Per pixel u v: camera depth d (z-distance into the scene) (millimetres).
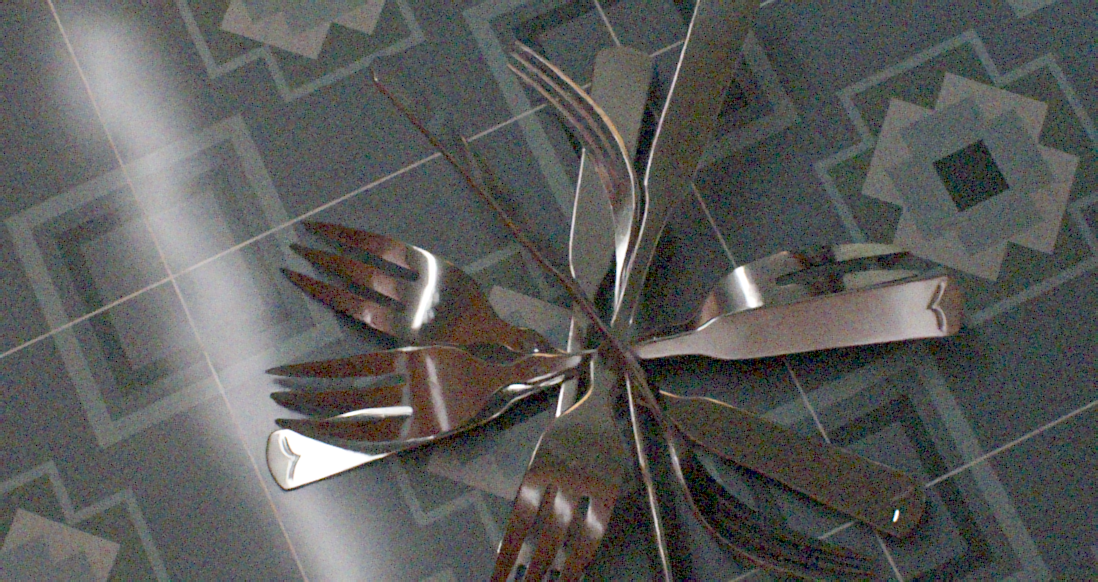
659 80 536
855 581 485
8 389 516
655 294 519
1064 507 502
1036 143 528
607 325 469
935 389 511
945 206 524
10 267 525
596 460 466
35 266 525
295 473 507
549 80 502
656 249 523
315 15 543
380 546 503
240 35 542
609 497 466
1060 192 524
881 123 531
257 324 520
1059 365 512
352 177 530
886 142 529
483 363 485
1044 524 501
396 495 506
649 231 482
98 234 527
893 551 500
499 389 487
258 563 503
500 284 521
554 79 536
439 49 539
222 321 520
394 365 482
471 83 537
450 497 506
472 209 527
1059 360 512
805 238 523
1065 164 527
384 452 507
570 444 466
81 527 506
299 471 507
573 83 492
